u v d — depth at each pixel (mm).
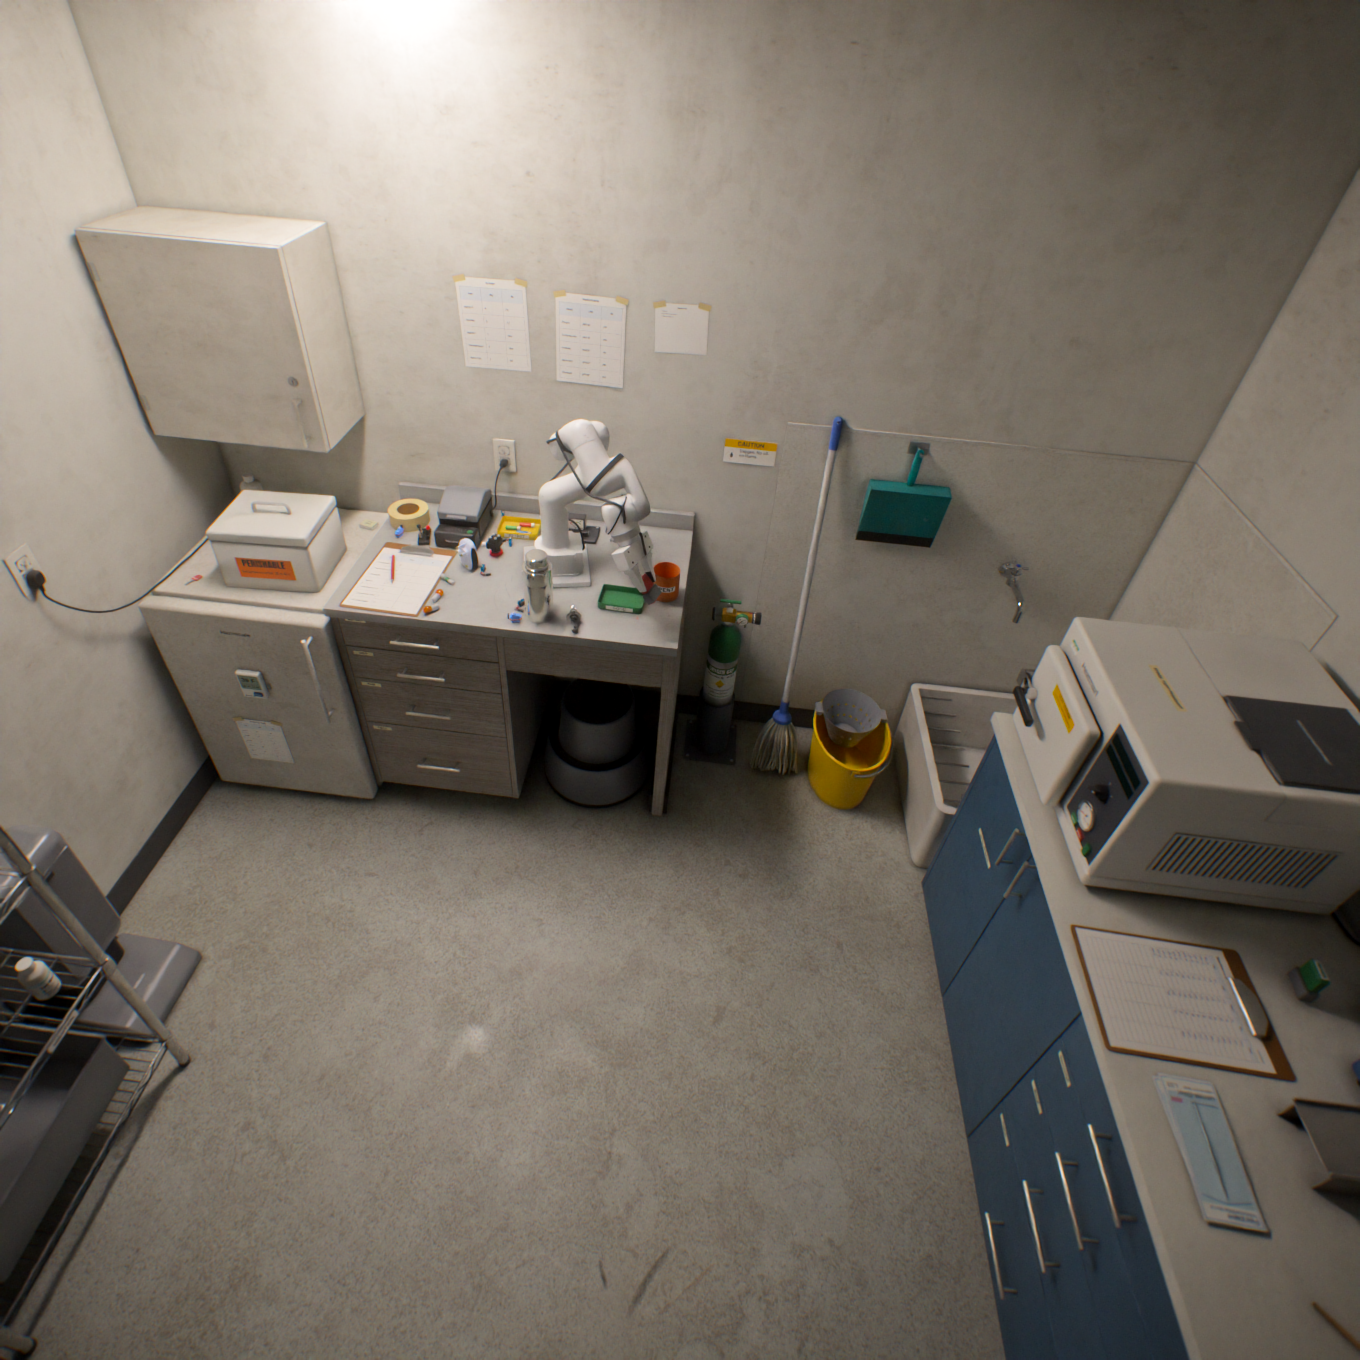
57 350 1892
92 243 1893
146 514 2251
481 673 2248
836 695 2845
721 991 2239
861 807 2779
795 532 2510
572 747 2642
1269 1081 1300
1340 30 1606
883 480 2360
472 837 2592
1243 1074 1307
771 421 2282
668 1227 1805
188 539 2446
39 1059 1522
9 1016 1928
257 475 2600
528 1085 2021
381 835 2579
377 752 2534
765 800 2779
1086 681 1621
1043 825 1687
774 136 1832
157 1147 1871
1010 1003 1740
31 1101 1794
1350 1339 1043
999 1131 1724
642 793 2773
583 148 1891
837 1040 2151
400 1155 1886
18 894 1720
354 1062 2040
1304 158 1748
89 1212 1768
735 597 2706
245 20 1802
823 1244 1796
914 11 1661
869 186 1876
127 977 2102
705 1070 2072
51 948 1833
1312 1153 1220
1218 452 2129
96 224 1916
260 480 2612
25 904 1741
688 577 2674
